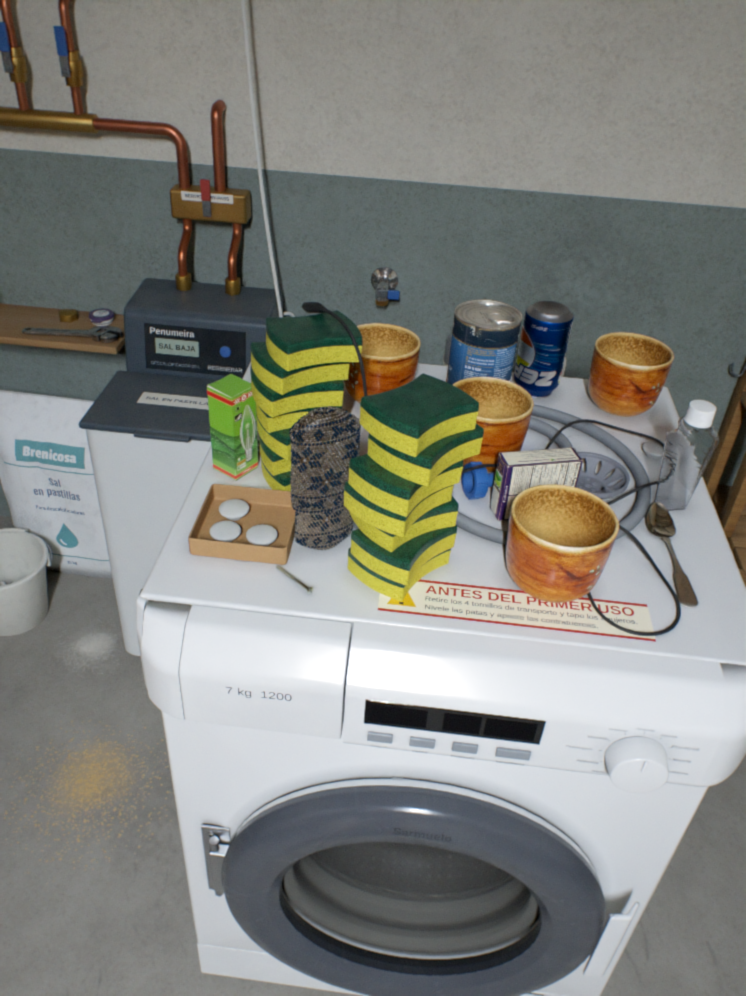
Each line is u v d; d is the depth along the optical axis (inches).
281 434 33.90
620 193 60.46
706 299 64.44
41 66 59.71
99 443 57.98
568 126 58.17
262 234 65.32
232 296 63.78
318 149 61.00
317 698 29.49
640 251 62.80
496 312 42.07
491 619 30.35
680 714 28.46
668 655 29.40
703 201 60.15
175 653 29.59
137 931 53.25
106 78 59.70
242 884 38.21
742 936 54.84
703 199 60.07
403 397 28.25
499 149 59.59
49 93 60.76
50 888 55.23
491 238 63.48
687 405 70.08
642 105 56.86
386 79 57.68
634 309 65.57
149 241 66.72
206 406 59.45
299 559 32.55
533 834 34.31
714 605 31.55
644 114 57.18
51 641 72.87
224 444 35.83
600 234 62.37
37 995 49.95
